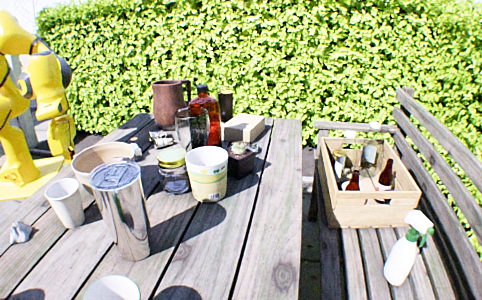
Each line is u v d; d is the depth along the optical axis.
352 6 1.885
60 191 0.566
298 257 0.480
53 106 0.629
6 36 0.664
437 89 1.776
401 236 0.856
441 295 0.595
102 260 0.482
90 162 0.689
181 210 0.619
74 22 2.330
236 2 2.062
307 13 1.916
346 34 1.950
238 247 0.512
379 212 0.886
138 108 2.663
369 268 0.752
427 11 1.675
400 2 1.793
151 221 0.583
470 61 1.285
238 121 0.970
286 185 0.698
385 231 0.892
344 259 0.803
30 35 0.729
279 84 2.167
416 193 0.833
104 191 0.398
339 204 0.895
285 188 0.686
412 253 0.619
